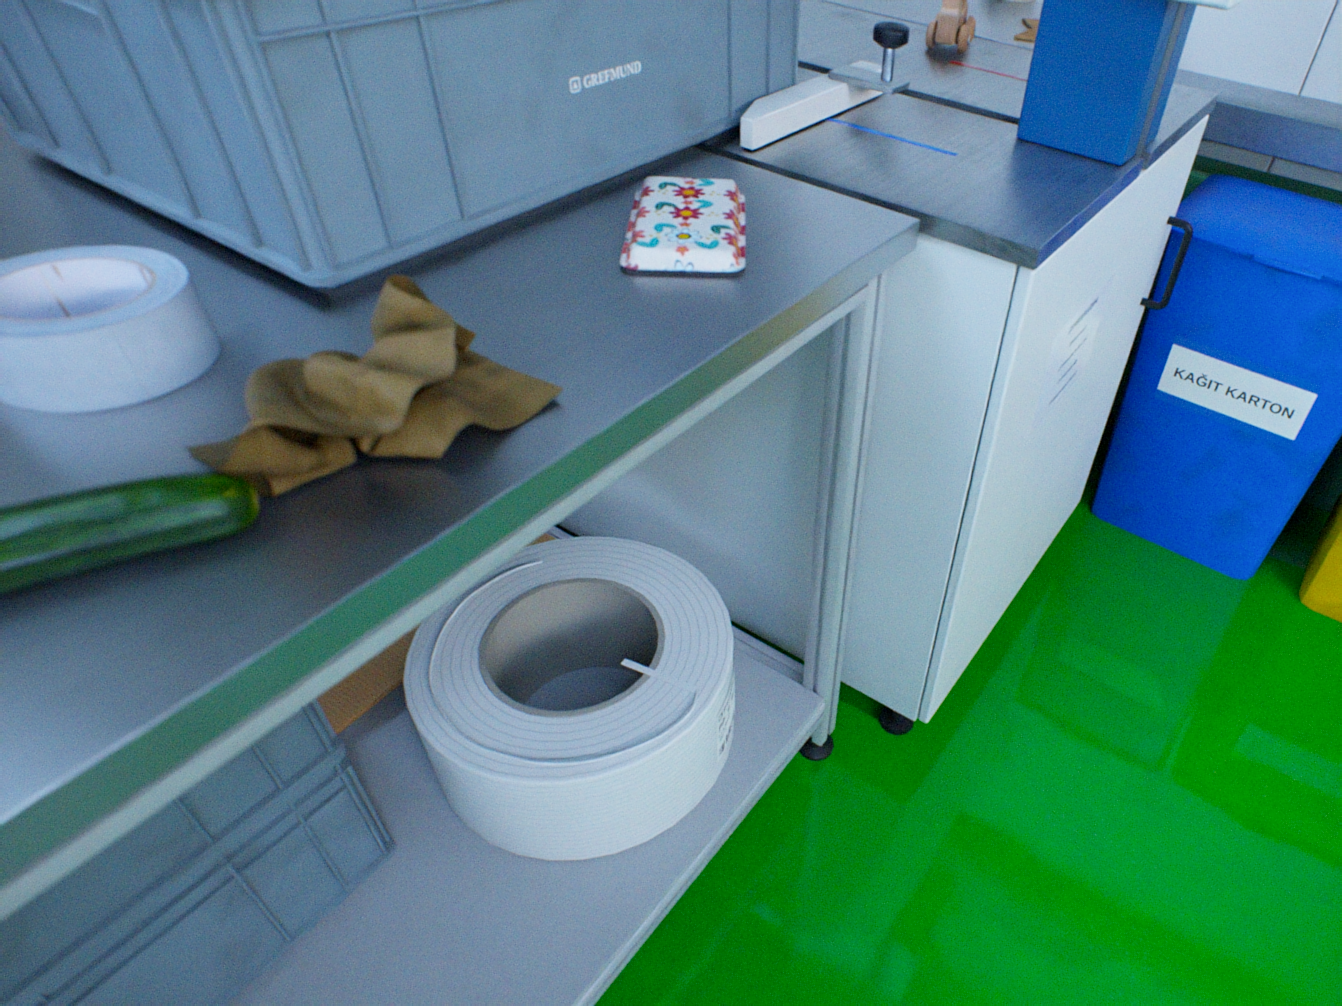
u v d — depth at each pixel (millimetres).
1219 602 1663
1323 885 1252
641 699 1008
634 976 1095
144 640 397
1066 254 873
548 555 1167
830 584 1092
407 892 995
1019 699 1459
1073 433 1318
